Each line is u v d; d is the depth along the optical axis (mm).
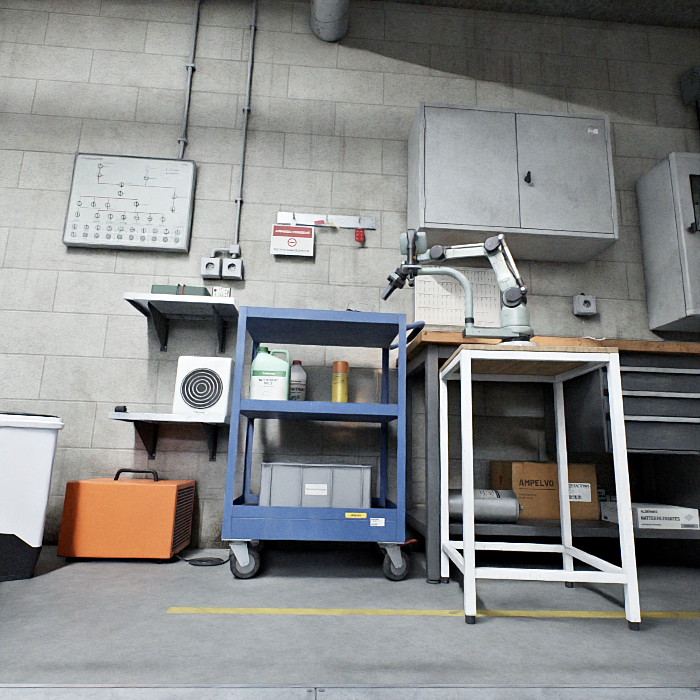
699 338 2499
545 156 2302
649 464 2296
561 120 2348
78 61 2567
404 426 1747
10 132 2461
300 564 1890
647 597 1574
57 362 2251
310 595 1486
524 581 1732
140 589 1495
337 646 1101
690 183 2343
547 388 2275
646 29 2869
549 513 1985
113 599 1389
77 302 2313
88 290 2328
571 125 2346
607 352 1404
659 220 2447
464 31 2776
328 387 2316
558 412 1776
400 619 1294
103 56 2583
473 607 1277
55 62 2557
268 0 2725
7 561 1541
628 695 905
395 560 1683
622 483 1330
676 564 2099
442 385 1806
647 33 2863
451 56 2736
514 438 2329
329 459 2250
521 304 1624
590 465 2037
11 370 2230
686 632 1259
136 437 2210
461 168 2258
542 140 2318
